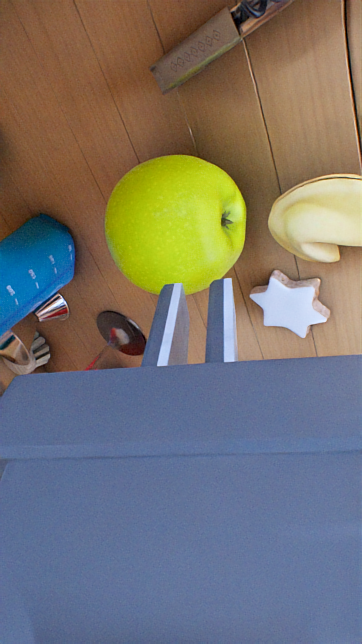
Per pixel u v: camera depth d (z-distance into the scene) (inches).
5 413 3.77
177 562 2.64
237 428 3.24
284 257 9.72
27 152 11.58
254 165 8.61
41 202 12.70
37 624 2.47
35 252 11.85
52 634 2.40
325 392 3.37
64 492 3.16
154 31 7.79
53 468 3.34
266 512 2.80
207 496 2.95
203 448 3.20
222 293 5.69
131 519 2.91
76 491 3.15
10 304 11.29
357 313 9.76
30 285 11.75
